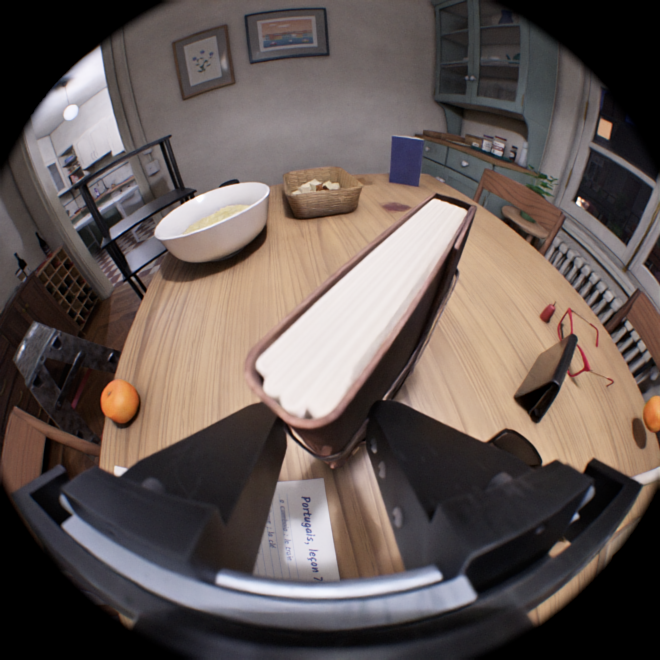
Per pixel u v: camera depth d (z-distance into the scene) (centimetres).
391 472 5.7
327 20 52.6
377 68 85.2
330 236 46.4
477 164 86.8
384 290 6.9
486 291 34.2
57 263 97.1
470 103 76.7
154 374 27.4
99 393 100.6
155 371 27.7
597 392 19.3
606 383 19.6
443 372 25.7
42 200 64.9
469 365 26.0
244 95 88.7
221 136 106.8
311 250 43.3
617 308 47.4
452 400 23.4
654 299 29.3
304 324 6.3
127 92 52.7
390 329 6.2
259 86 86.2
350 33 62.2
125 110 62.4
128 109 63.1
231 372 27.4
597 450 14.1
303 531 15.9
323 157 136.3
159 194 121.9
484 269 38.0
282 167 136.3
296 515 17.0
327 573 12.9
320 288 6.7
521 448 16.4
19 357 29.6
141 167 99.5
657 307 27.9
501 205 95.1
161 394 25.4
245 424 7.4
